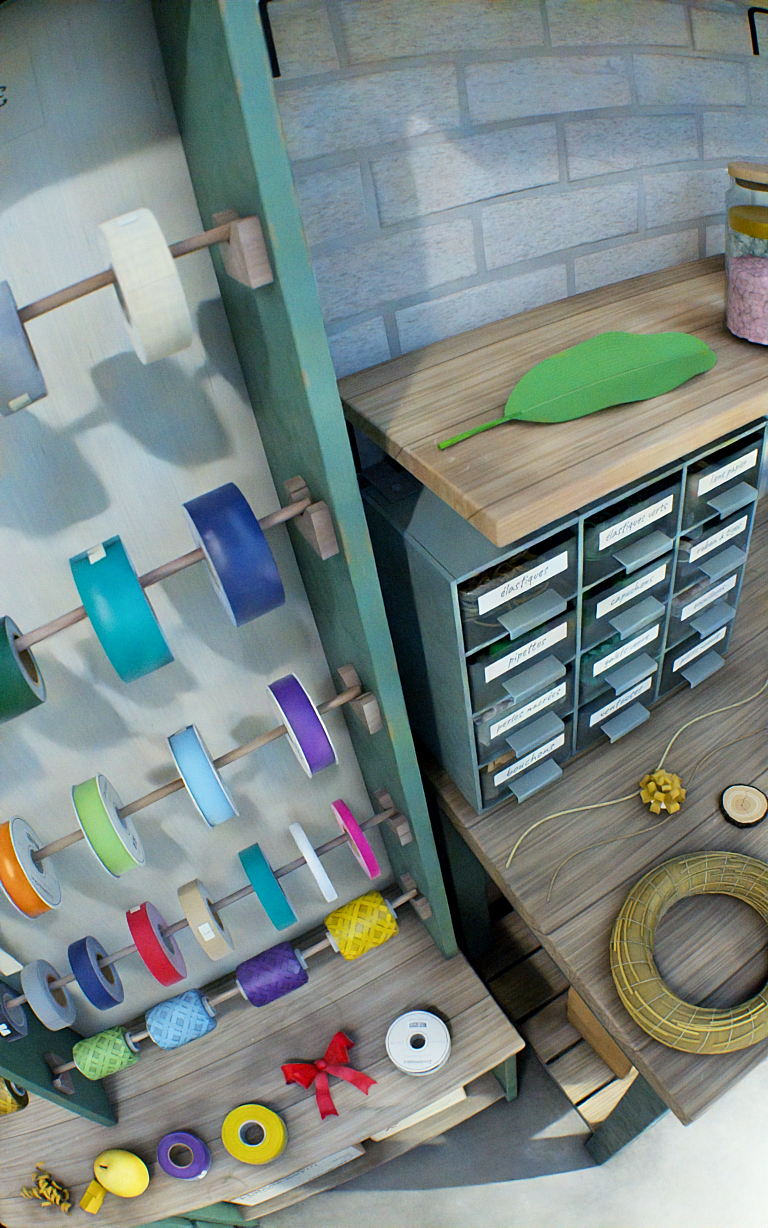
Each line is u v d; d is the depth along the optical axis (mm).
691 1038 555
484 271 684
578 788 807
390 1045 946
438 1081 920
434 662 706
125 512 605
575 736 814
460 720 711
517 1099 1284
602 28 566
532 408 549
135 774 770
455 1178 1177
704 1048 551
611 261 747
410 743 701
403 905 1135
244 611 512
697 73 641
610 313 672
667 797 758
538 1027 1243
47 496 560
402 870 1031
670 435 501
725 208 775
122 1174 779
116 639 471
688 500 709
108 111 415
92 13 357
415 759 719
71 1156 855
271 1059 975
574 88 601
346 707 833
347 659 704
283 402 511
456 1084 913
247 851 779
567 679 764
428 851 834
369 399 607
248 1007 1042
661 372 568
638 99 637
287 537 704
